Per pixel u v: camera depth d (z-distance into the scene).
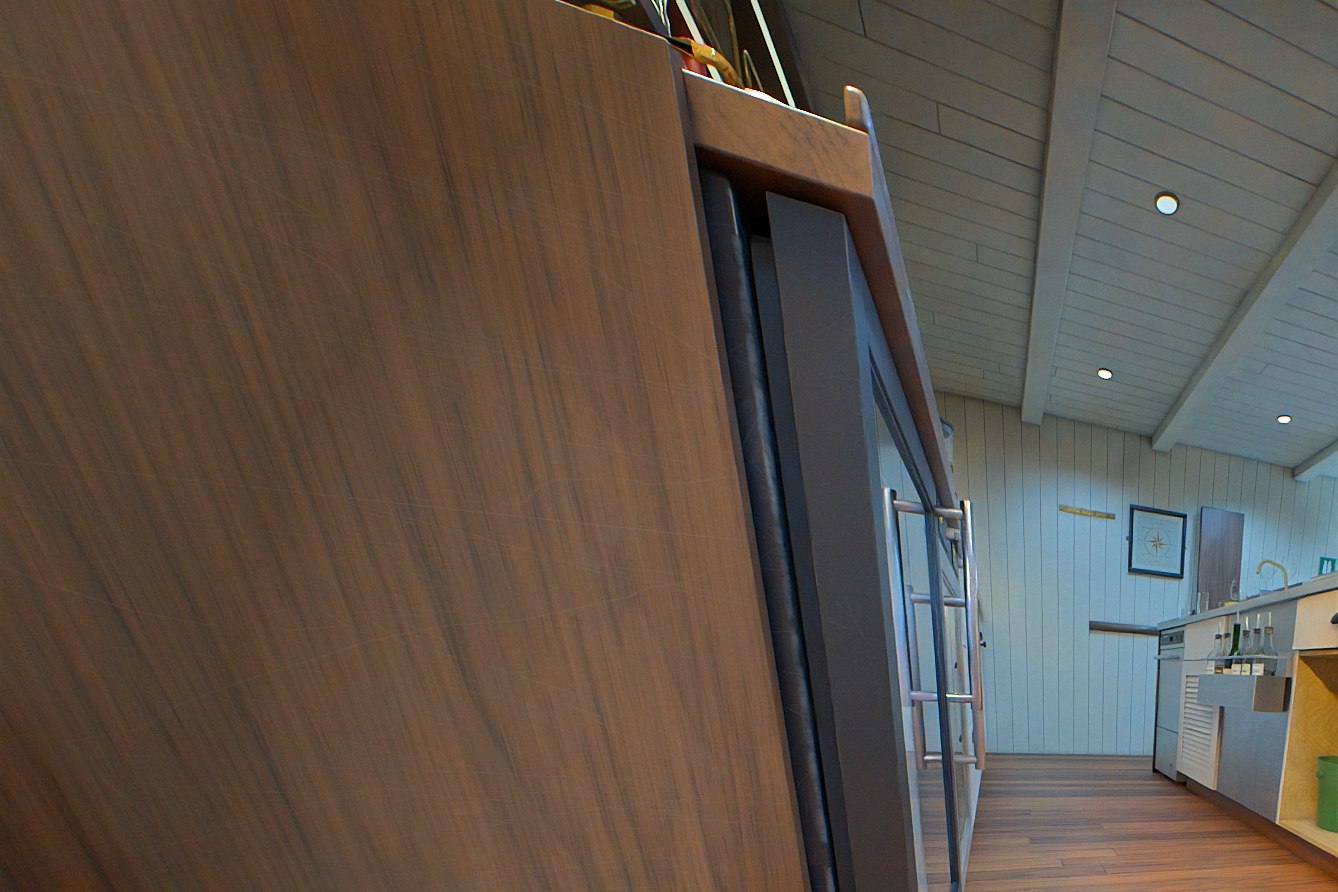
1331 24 1.291
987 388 3.076
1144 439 3.544
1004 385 3.028
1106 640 3.852
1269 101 1.469
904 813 0.499
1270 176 1.685
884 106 1.550
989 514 3.394
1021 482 3.397
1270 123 1.526
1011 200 1.832
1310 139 1.564
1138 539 3.711
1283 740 1.877
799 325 0.373
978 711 1.058
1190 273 2.107
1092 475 3.511
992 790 2.636
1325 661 1.800
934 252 2.086
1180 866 1.729
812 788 0.461
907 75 1.464
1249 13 1.280
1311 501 4.020
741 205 0.356
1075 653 3.811
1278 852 1.945
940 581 0.922
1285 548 4.064
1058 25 1.293
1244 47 1.349
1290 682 1.818
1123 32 1.334
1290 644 1.809
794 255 0.362
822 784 0.471
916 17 1.333
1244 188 1.731
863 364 0.403
